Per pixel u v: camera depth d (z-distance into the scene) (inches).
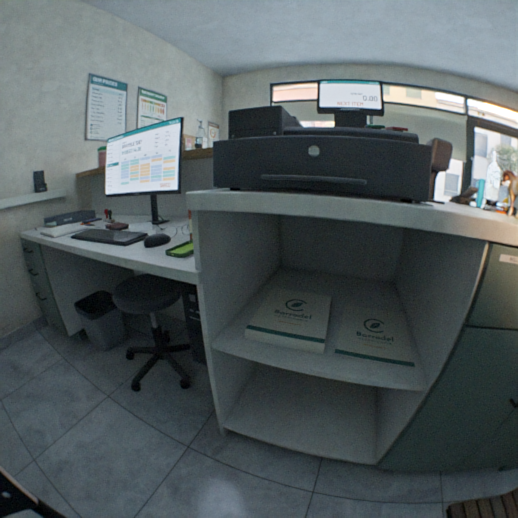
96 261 51.51
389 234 36.60
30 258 41.30
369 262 39.35
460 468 15.82
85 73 47.76
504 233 10.23
